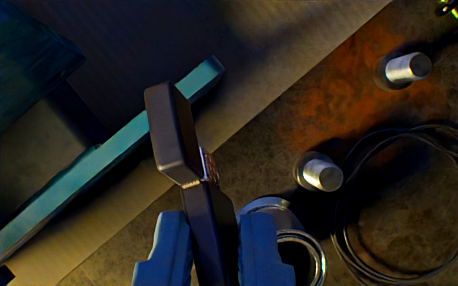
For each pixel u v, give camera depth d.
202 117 0.434
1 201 0.314
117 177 0.432
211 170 0.191
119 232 0.438
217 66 0.296
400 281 0.443
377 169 0.448
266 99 0.436
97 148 0.316
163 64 0.430
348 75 0.443
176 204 0.439
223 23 0.431
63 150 0.315
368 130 0.446
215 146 0.435
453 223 0.454
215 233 0.171
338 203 0.440
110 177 0.432
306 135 0.443
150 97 0.174
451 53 0.447
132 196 0.433
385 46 0.444
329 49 0.437
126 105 0.430
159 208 0.439
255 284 0.144
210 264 0.168
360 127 0.445
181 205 0.440
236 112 0.435
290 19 0.434
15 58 0.218
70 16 0.424
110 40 0.427
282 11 0.434
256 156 0.441
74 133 0.316
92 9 0.425
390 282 0.449
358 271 0.450
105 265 0.438
